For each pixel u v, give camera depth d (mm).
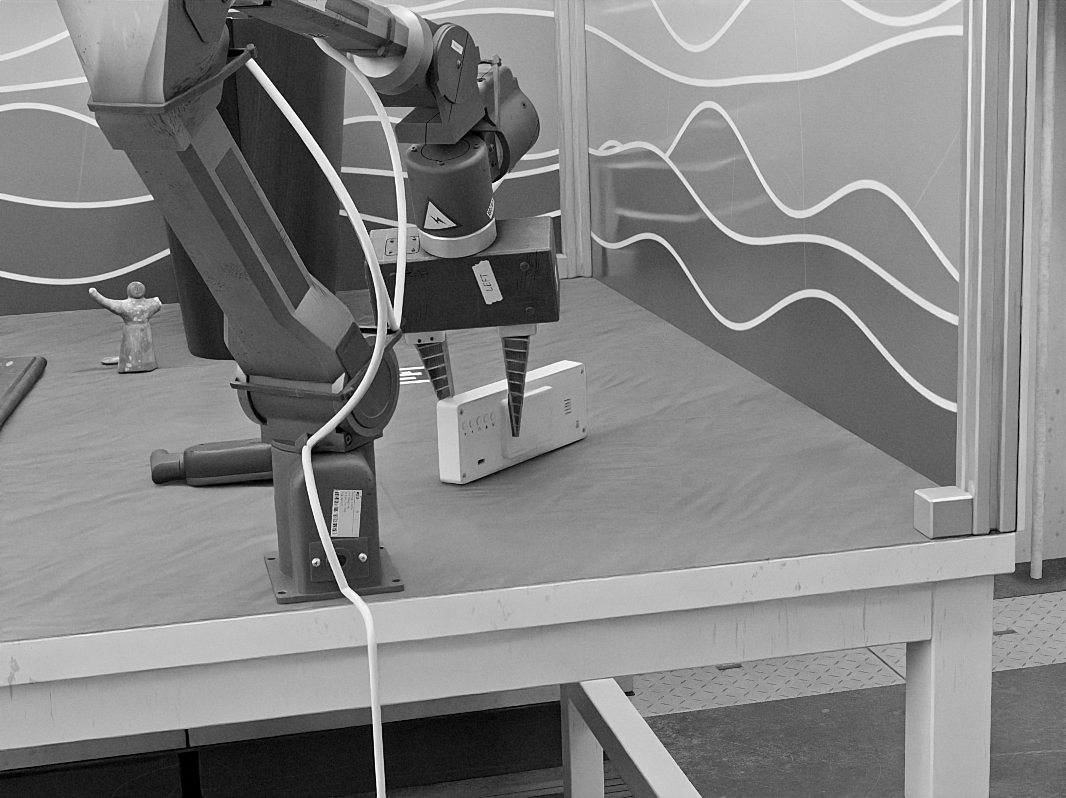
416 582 1167
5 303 2144
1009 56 1154
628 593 1172
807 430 1503
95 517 1332
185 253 1838
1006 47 1157
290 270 1092
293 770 2481
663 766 2033
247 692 1140
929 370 1336
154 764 2434
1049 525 3353
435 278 1301
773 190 1619
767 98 1614
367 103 2188
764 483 1357
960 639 1243
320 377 1124
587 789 2383
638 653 1193
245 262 1063
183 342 1953
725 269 1765
